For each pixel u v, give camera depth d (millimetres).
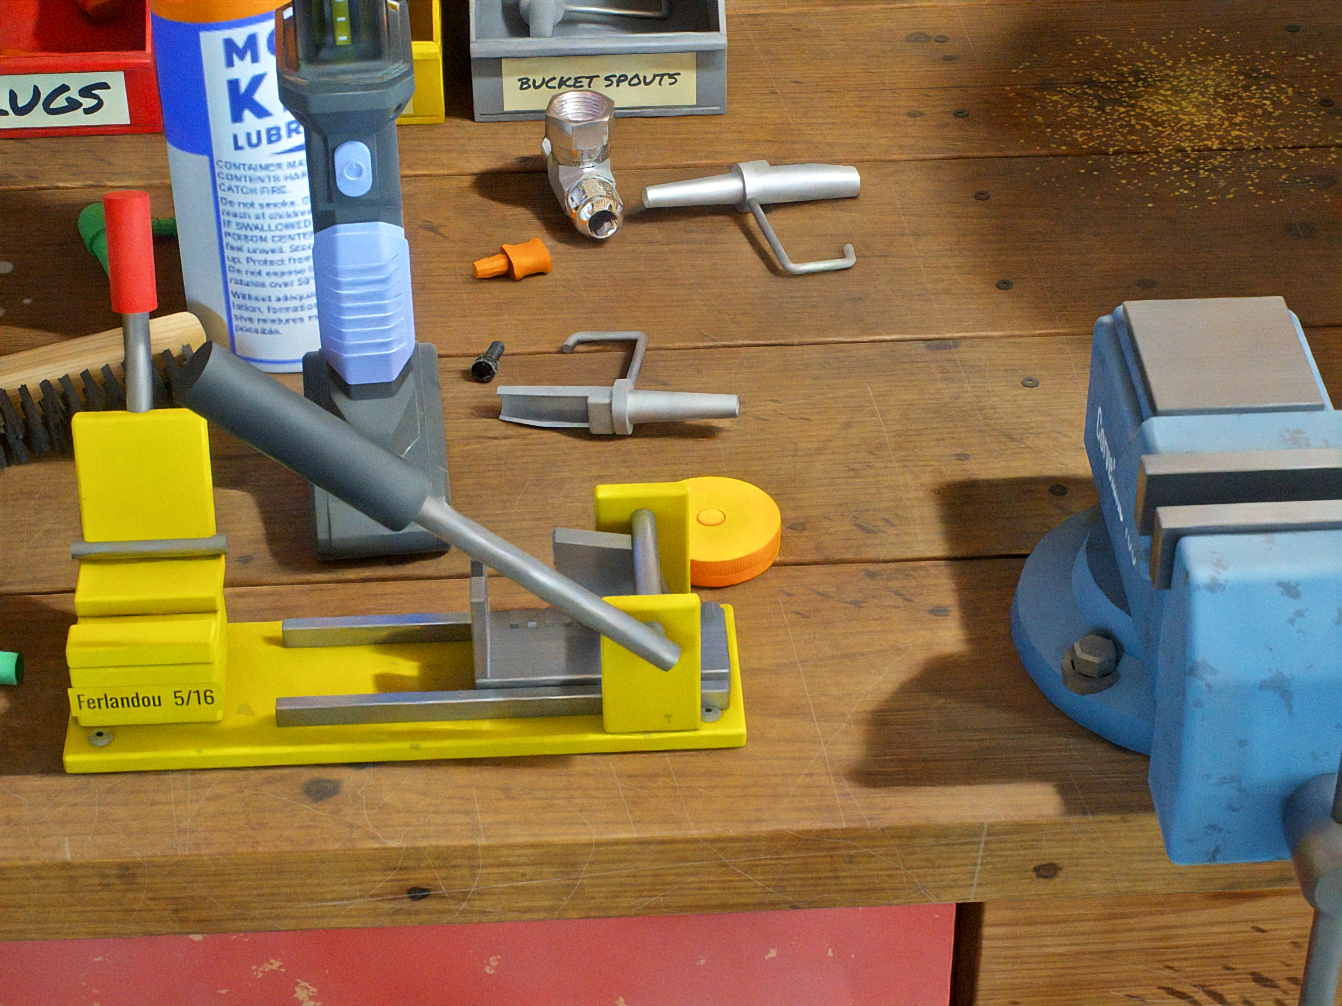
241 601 1053
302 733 983
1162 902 1028
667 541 1010
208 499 995
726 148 1302
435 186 1279
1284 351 998
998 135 1309
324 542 1056
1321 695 855
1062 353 1173
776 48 1374
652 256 1232
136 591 990
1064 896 982
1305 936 1042
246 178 1111
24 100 1302
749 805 967
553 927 994
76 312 1202
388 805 968
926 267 1224
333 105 983
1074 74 1353
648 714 977
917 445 1124
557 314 1198
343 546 1056
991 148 1300
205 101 1096
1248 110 1325
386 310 1044
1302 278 1215
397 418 1066
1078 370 1163
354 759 981
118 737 983
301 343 1156
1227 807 875
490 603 1051
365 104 984
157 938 987
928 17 1397
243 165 1108
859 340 1184
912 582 1059
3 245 1244
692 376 1162
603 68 1307
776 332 1187
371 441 898
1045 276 1218
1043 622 1013
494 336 1186
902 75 1353
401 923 973
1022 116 1322
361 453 892
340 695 985
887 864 969
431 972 1003
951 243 1239
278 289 1140
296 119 999
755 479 1108
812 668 1021
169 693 978
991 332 1186
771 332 1187
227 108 1094
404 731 984
